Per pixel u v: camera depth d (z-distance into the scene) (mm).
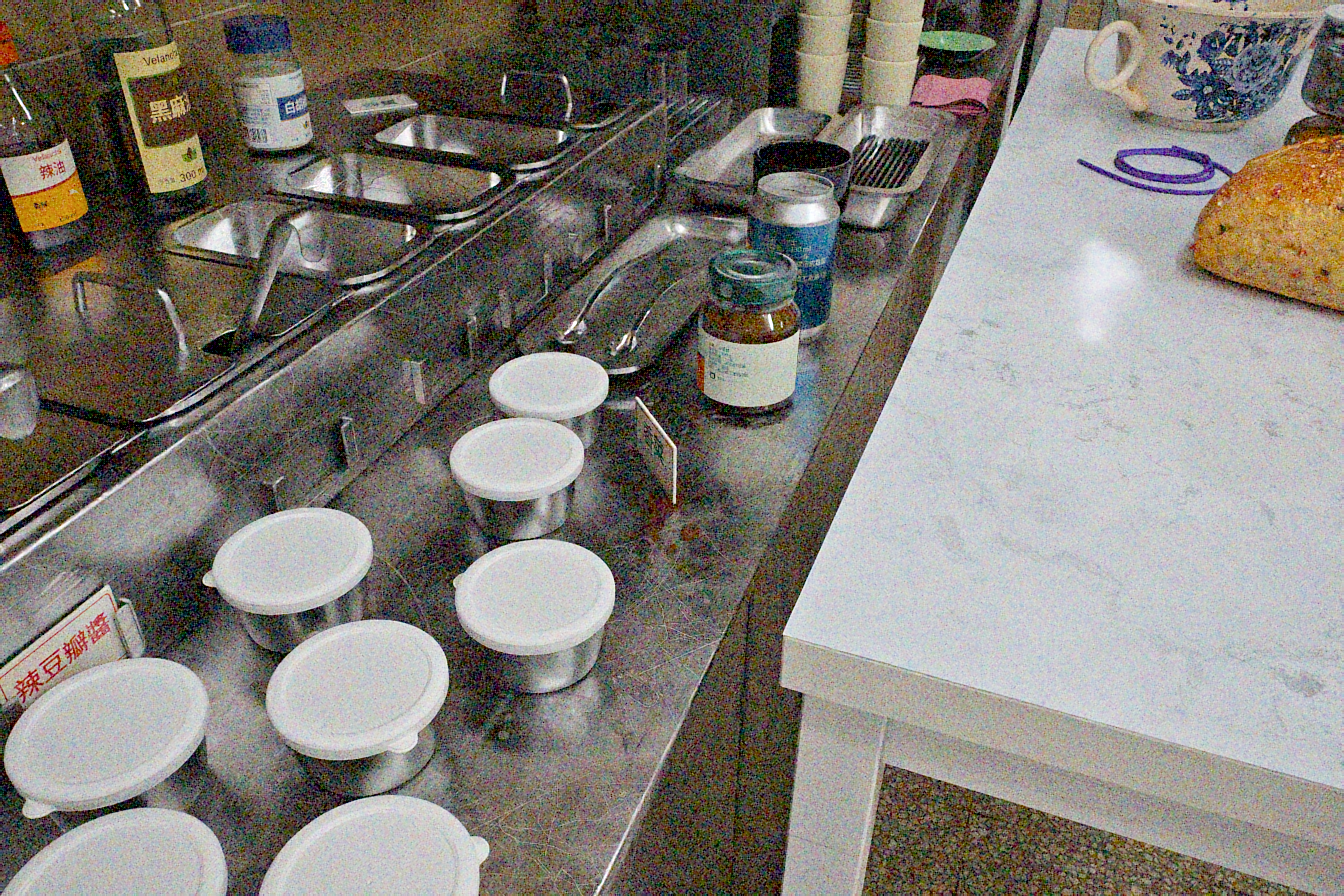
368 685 444
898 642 480
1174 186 996
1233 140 1118
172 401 512
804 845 571
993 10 1848
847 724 512
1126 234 894
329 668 452
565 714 485
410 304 656
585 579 502
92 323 580
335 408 605
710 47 1280
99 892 363
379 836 382
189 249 673
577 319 795
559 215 828
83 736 420
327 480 608
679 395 728
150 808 391
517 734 475
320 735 420
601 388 652
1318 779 417
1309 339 735
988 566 525
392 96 991
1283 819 431
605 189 902
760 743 884
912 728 497
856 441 1064
